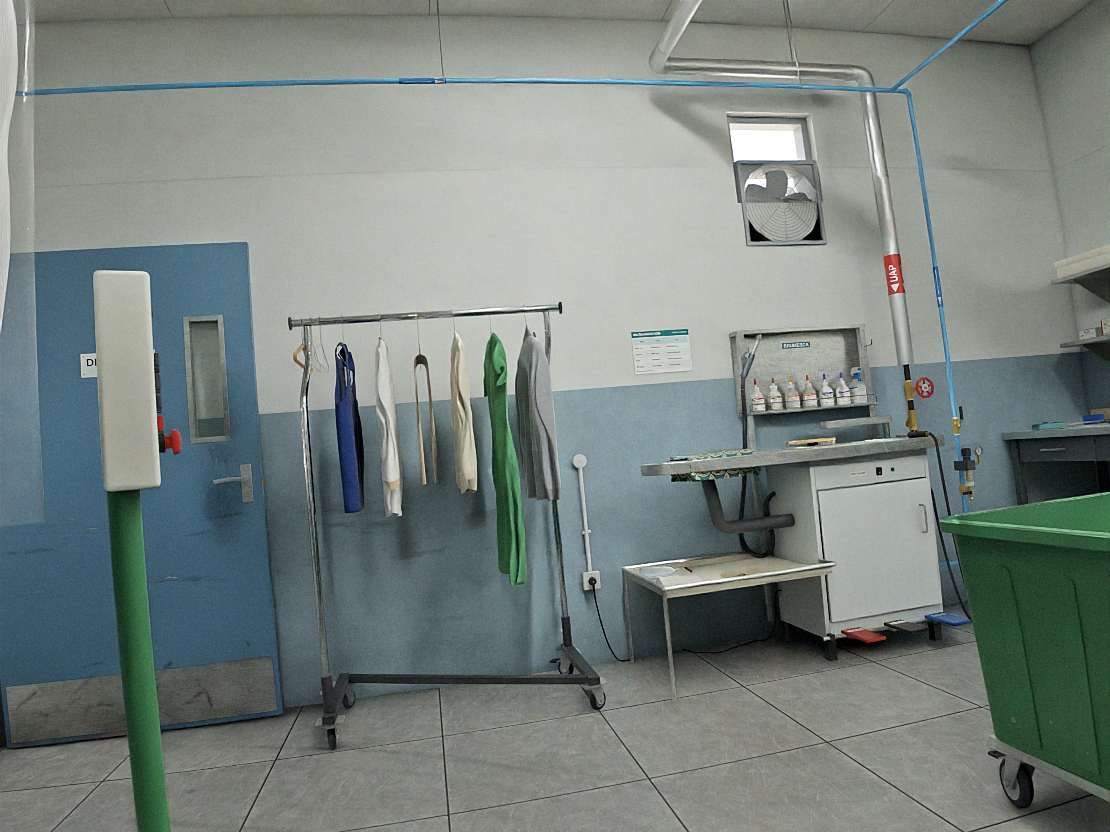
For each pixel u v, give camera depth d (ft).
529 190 10.931
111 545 3.124
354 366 9.296
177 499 9.311
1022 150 12.760
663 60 10.355
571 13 11.139
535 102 11.054
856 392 11.332
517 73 11.036
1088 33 11.731
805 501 9.847
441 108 10.771
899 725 7.213
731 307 11.406
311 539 8.136
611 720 8.277
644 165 11.312
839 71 11.169
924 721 7.227
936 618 9.452
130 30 9.995
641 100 11.388
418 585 10.200
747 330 11.073
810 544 9.799
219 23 10.242
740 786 6.319
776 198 11.645
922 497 9.914
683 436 11.096
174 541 9.263
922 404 11.935
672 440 11.059
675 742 7.458
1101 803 5.194
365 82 9.376
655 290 11.188
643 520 10.881
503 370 8.706
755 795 6.120
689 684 9.266
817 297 11.708
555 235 10.954
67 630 8.884
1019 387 12.342
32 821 6.591
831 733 7.230
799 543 10.096
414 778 7.147
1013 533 4.782
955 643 9.657
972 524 5.172
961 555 5.450
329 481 10.078
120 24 9.974
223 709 9.229
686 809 6.011
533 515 10.578
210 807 6.767
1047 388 12.459
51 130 9.698
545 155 11.020
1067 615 4.495
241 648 9.344
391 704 9.561
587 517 10.725
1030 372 12.411
